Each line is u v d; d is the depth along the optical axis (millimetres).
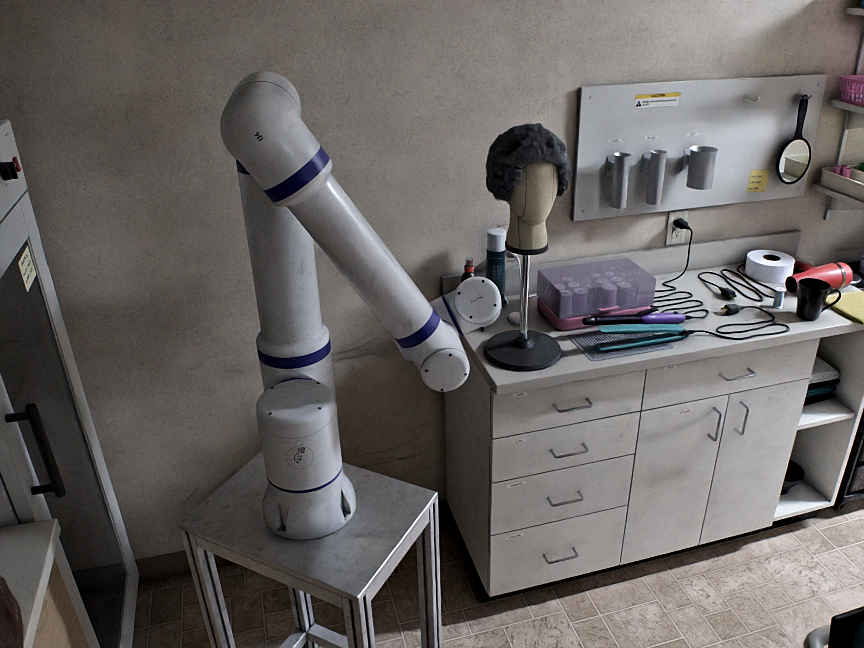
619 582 2345
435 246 2136
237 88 1264
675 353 1917
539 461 1982
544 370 1855
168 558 2364
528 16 1912
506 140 1659
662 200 2261
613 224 2270
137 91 1733
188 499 2289
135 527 2281
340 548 1449
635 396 1974
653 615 2221
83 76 1686
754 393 2100
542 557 2158
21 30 1607
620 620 2209
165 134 1795
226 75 1774
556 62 1989
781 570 2365
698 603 2257
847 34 2197
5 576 1279
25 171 1741
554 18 1933
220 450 2241
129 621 2060
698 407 2060
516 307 2184
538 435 1939
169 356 2059
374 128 1933
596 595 2300
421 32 1856
